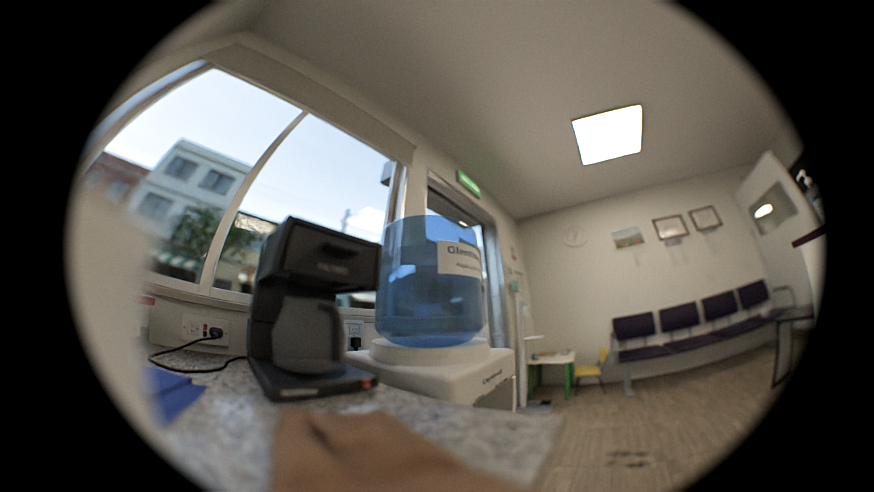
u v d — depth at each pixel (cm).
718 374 53.3
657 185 170.6
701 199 130.2
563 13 33.3
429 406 21.4
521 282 216.5
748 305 65.1
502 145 146.9
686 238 139.0
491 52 68.6
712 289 106.0
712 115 55.0
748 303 65.7
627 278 173.3
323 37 48.3
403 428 12.6
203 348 23.8
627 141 117.4
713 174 117.5
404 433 11.5
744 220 86.1
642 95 72.7
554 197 219.8
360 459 7.2
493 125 126.8
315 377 21.7
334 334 22.9
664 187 164.3
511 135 135.6
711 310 96.5
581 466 38.0
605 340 164.5
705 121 65.0
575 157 152.5
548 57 66.3
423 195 114.6
